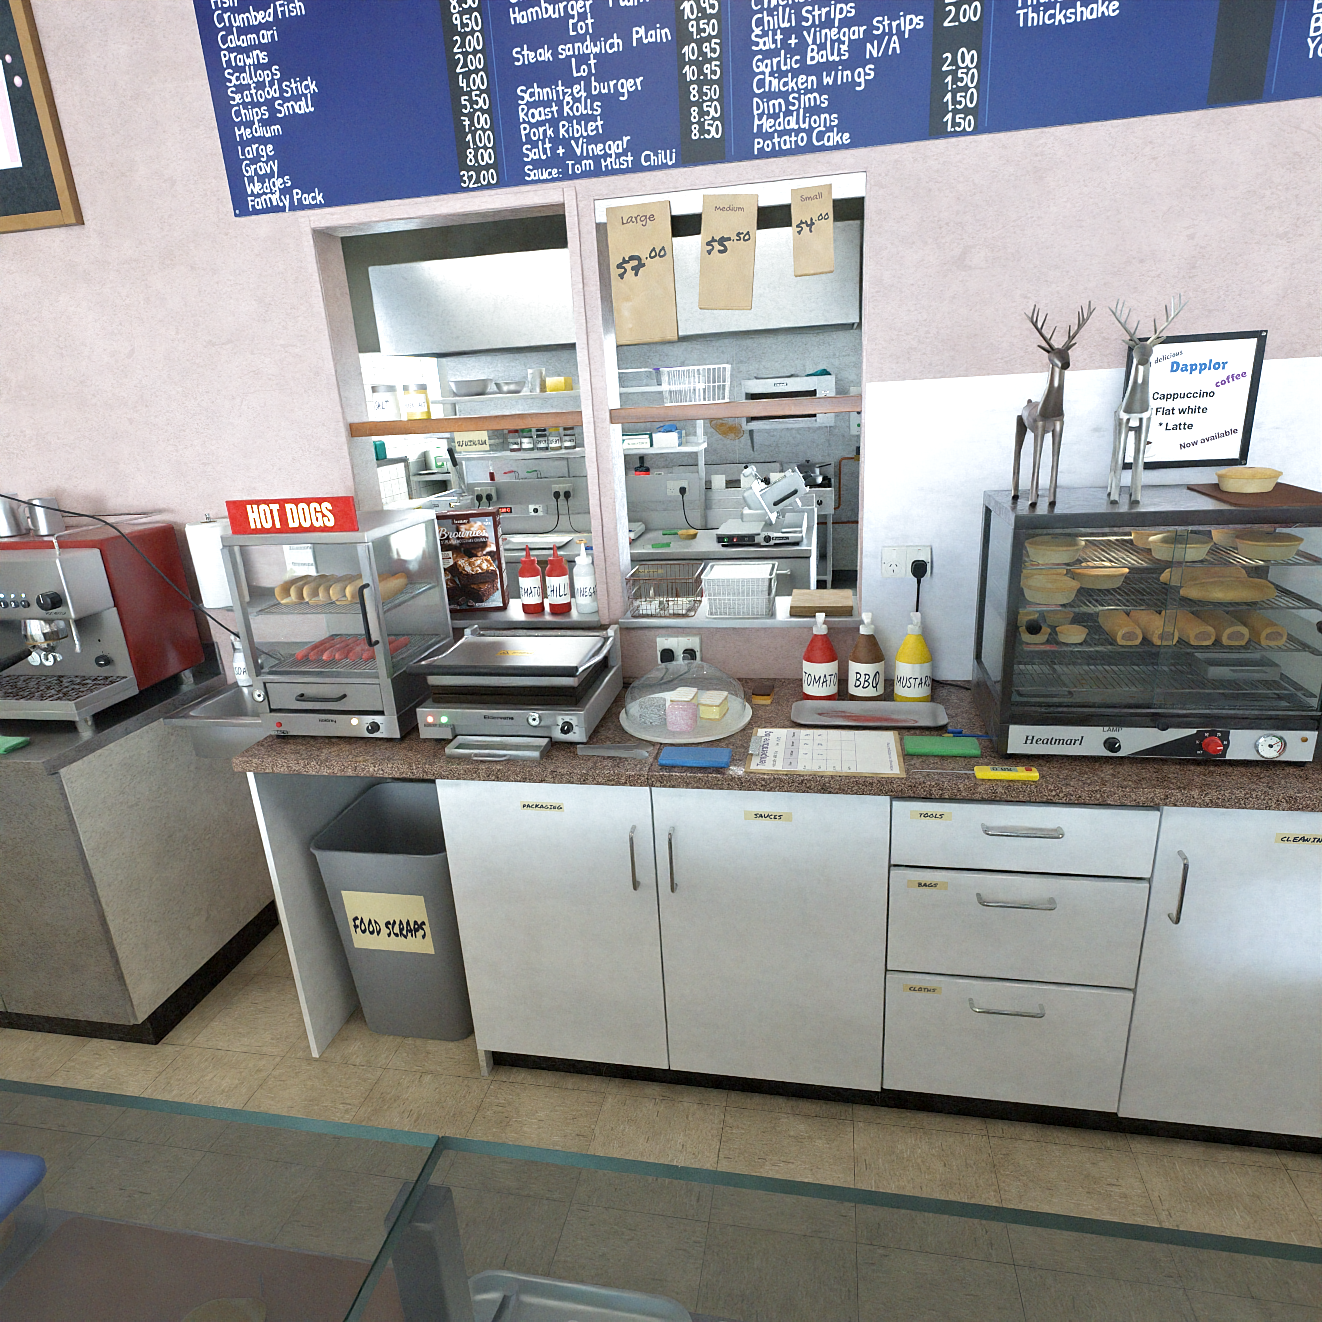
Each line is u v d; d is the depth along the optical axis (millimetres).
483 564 2396
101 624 2239
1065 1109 1917
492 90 1933
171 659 2400
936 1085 1891
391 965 2230
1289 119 1684
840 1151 1904
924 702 1995
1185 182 1749
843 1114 1999
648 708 1952
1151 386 1868
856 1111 2005
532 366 7060
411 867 2093
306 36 1972
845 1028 1889
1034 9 1698
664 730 1933
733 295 1966
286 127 2045
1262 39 1645
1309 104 1670
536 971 2006
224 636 2561
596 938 1941
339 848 2279
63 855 2113
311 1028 2239
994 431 1966
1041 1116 1935
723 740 1890
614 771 1771
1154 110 1713
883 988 1837
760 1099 2054
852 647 2199
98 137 2150
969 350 1925
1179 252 1789
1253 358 1814
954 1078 1876
